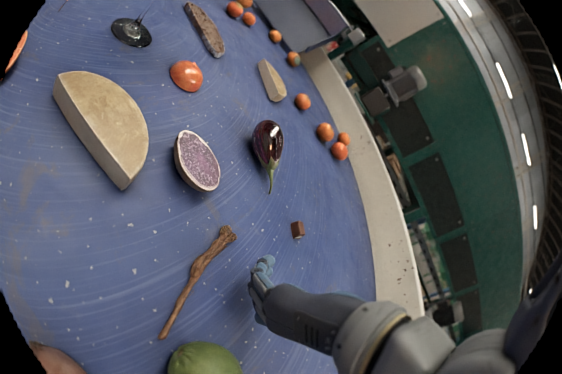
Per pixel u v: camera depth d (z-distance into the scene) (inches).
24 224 4.24
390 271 25.11
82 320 4.80
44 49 5.63
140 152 8.12
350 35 34.43
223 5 24.90
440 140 45.18
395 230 28.65
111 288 6.14
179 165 9.70
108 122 7.23
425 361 3.45
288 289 7.16
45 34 5.48
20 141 4.61
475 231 48.83
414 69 37.56
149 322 6.63
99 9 9.03
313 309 6.36
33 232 4.49
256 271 8.84
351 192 30.80
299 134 24.66
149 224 8.36
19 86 4.42
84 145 7.12
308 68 43.23
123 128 7.76
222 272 10.17
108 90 7.61
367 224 30.92
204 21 17.78
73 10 7.17
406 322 4.94
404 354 3.74
